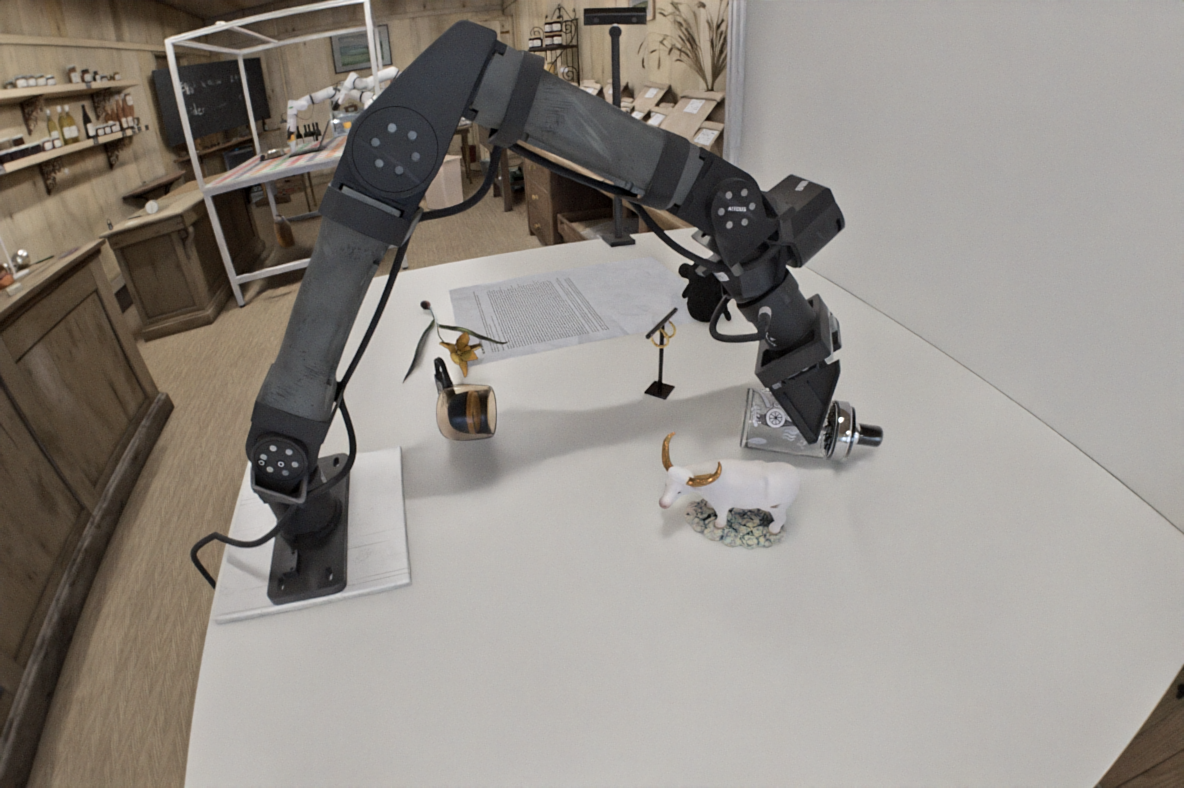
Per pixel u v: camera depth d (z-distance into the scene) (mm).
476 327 815
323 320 340
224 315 3053
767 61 942
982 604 370
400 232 324
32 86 1951
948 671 326
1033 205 522
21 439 1099
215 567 1389
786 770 284
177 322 2839
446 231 4219
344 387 432
